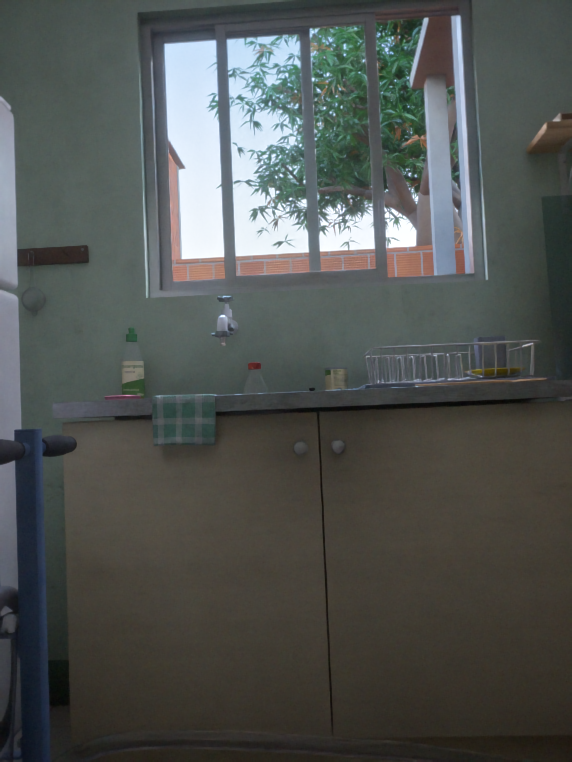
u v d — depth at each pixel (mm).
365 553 1692
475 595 1672
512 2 2216
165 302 2237
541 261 2175
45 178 2278
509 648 1663
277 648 1694
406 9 2276
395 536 1689
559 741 1702
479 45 2216
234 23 2311
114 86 2278
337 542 1696
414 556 1685
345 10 2286
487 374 1830
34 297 2263
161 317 2236
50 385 2247
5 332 1431
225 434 1724
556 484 1673
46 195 2275
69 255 2246
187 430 1679
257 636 1698
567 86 2194
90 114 2279
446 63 5436
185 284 2313
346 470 1703
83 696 1715
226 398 1687
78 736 1712
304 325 2209
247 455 1718
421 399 1660
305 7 2295
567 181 2177
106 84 2280
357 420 1707
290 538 1703
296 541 1702
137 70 2276
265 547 1706
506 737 1710
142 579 1720
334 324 2203
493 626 1667
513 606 1666
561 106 2193
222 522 1715
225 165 2292
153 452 1732
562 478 1673
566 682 1652
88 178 2270
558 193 2181
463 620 1671
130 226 2255
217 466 1721
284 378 2205
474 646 1667
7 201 1468
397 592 1683
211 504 1718
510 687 1658
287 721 1685
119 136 2270
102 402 1704
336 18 2292
